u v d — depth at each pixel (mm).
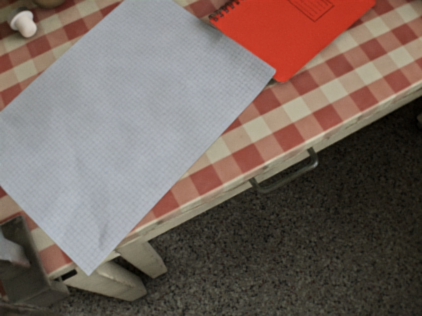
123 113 494
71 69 516
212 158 474
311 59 505
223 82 505
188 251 1213
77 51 525
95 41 529
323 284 1173
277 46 511
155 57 519
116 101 500
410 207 1240
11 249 392
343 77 505
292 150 478
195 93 501
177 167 471
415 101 1357
